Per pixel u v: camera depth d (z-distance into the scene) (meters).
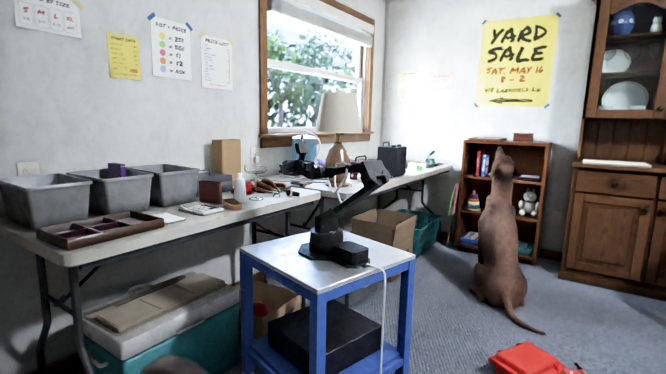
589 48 2.838
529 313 2.244
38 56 1.435
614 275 2.560
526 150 3.144
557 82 2.979
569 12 2.878
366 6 3.379
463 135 3.432
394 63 3.712
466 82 3.359
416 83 3.612
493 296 2.270
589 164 2.537
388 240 2.600
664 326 2.128
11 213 1.315
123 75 1.699
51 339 1.577
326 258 1.334
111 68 1.652
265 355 1.441
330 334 1.411
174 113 1.931
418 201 3.755
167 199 1.590
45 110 1.472
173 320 1.401
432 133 3.589
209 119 2.113
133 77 1.736
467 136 3.413
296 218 2.871
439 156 3.580
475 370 1.716
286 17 2.525
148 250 1.245
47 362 1.574
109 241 1.139
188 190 1.665
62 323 1.605
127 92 1.724
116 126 1.700
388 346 1.514
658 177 2.382
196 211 1.475
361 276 1.227
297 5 2.605
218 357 1.617
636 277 2.493
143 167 1.770
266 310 2.049
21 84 1.401
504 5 3.116
